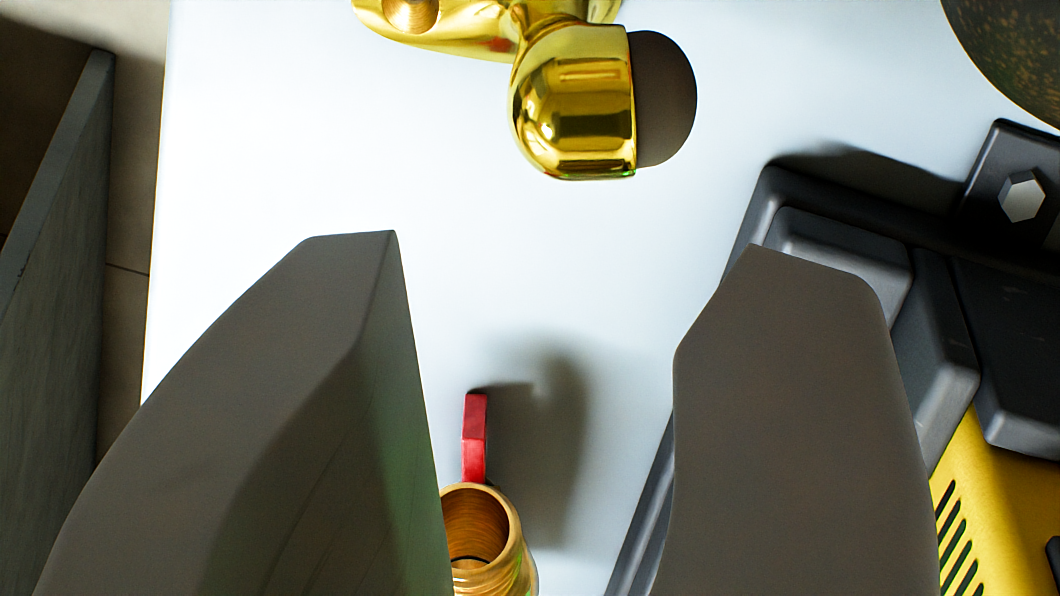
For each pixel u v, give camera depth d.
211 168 0.288
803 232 0.269
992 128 0.278
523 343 0.314
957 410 0.259
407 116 0.280
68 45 1.295
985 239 0.290
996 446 0.259
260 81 0.276
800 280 0.142
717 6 0.265
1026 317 0.274
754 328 0.134
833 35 0.268
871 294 0.142
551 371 0.318
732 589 0.105
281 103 0.279
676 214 0.293
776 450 0.118
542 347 0.314
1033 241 0.292
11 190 1.389
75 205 1.229
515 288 0.305
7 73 1.313
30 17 1.279
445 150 0.285
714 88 0.275
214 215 0.295
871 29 0.267
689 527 0.110
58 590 0.112
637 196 0.290
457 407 0.325
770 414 0.122
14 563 1.230
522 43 0.235
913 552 0.107
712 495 0.113
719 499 0.113
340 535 0.140
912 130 0.280
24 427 1.174
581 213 0.293
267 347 0.138
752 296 0.139
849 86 0.275
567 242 0.297
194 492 0.119
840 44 0.269
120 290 1.460
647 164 0.225
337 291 0.146
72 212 1.221
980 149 0.282
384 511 0.149
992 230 0.290
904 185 0.288
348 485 0.139
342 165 0.287
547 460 0.334
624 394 0.322
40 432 1.246
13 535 1.205
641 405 0.324
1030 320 0.273
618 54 0.217
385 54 0.272
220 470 0.121
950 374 0.255
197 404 0.130
